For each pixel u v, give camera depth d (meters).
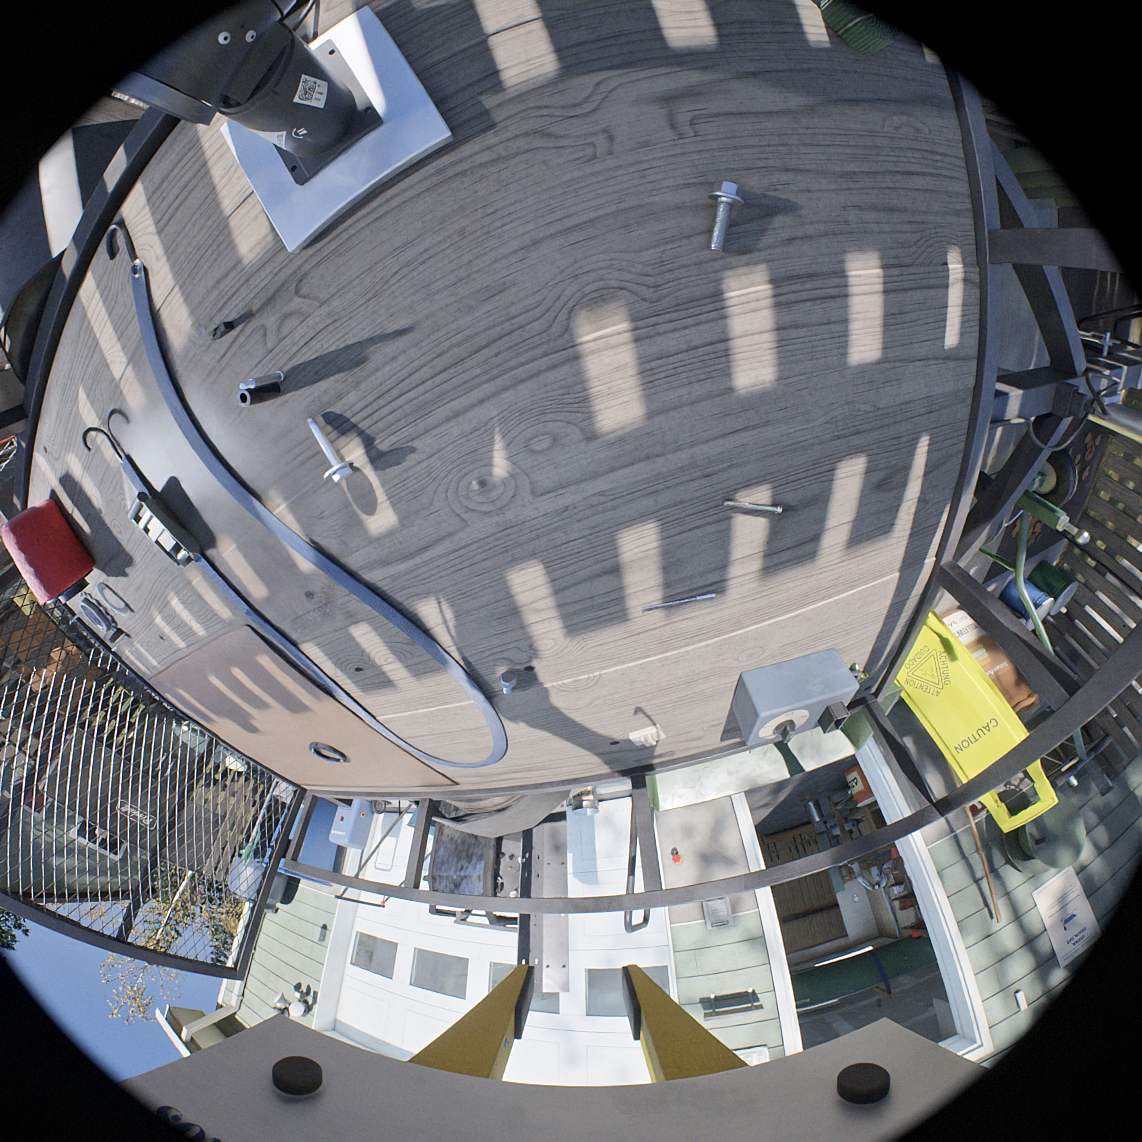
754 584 0.382
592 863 1.967
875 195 0.119
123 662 0.579
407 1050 1.116
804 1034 1.480
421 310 0.216
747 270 0.186
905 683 0.835
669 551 0.354
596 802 1.927
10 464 0.372
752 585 0.383
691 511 0.324
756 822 3.453
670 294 0.206
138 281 0.142
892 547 0.339
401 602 0.404
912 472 0.272
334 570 0.367
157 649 0.515
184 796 0.626
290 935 1.807
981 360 0.172
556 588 0.388
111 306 0.148
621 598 0.398
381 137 0.118
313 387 0.247
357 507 0.322
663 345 0.230
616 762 0.696
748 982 0.969
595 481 0.306
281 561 0.364
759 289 0.193
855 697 0.576
